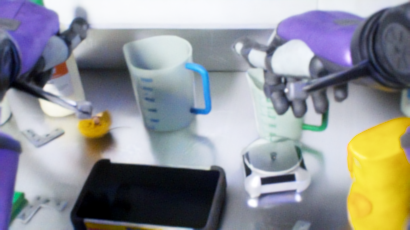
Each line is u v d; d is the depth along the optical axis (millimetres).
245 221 960
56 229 1000
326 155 1050
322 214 950
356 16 807
